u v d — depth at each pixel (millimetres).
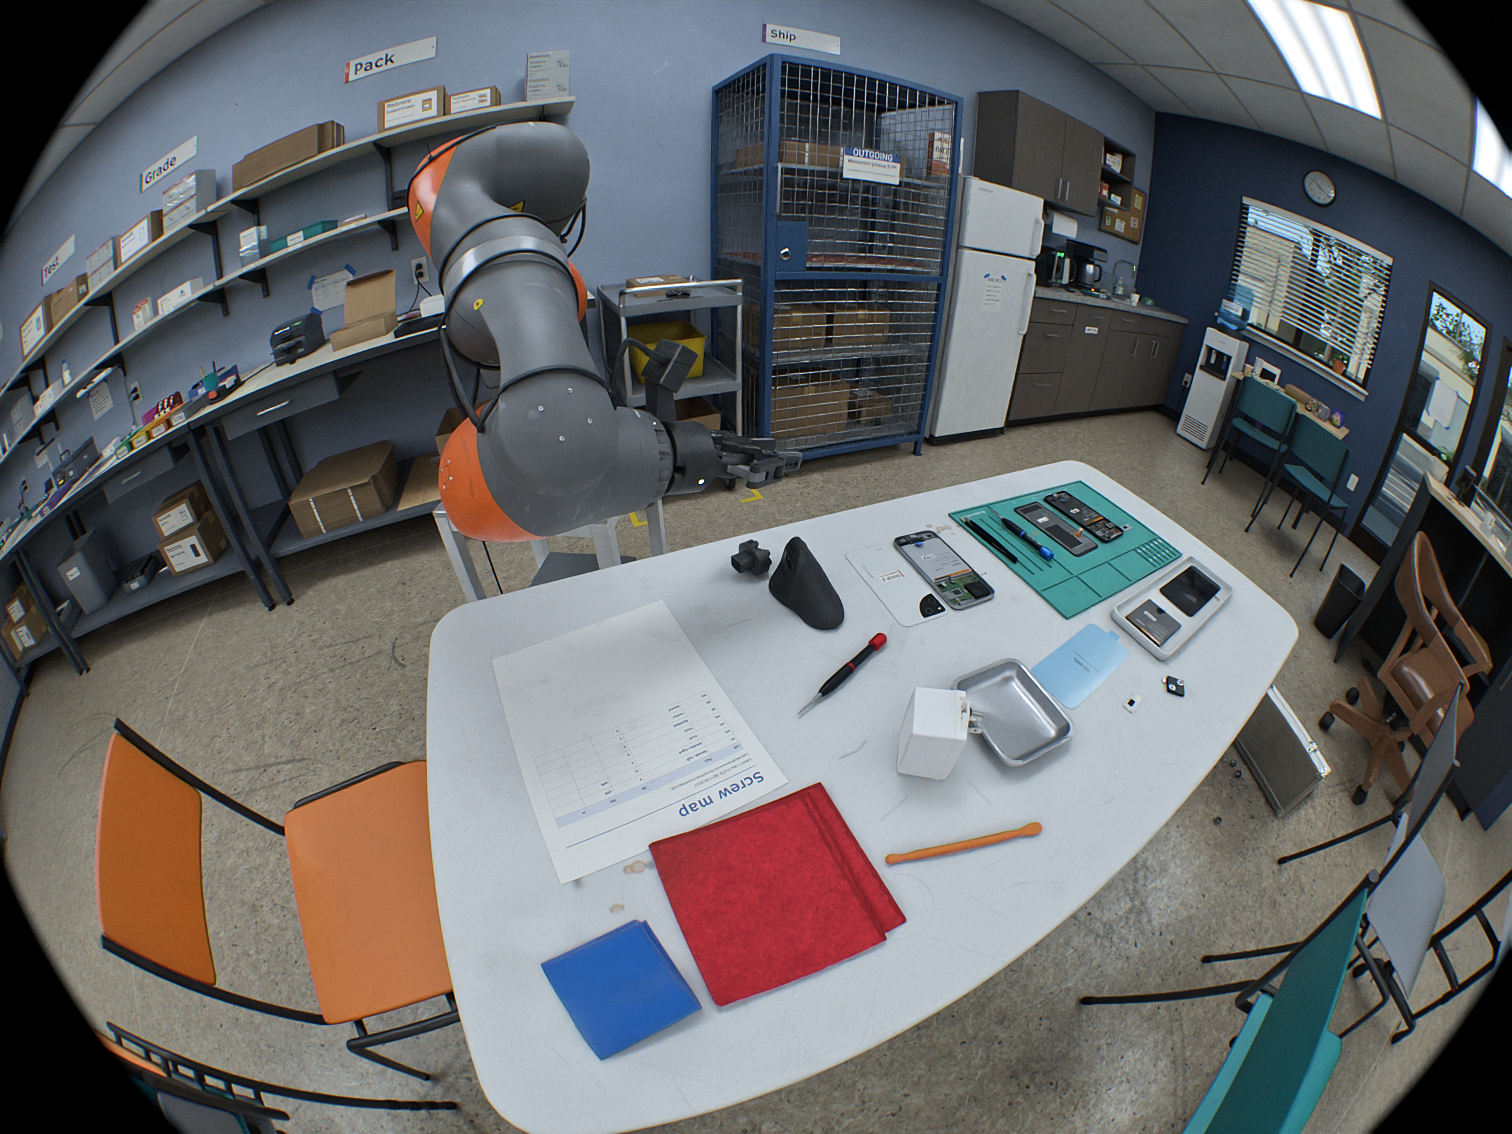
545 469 349
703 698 506
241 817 812
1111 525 775
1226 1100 147
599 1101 198
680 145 1841
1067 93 2229
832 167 1591
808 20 1603
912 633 587
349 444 1908
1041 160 2174
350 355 1213
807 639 577
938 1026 699
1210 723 455
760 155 1654
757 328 2160
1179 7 887
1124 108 2403
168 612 1364
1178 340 3257
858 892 344
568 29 1289
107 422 946
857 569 677
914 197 2214
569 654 543
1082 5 1320
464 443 365
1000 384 2647
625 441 431
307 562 1767
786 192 2166
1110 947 774
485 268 378
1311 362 2229
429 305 1495
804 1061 239
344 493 1548
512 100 1411
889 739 472
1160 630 573
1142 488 2512
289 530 1576
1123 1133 370
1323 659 1397
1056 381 2855
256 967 493
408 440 2058
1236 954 579
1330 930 212
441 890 314
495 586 1720
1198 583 657
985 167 2318
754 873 356
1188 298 3086
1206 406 3001
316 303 1487
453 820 369
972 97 2113
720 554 697
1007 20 1795
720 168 1978
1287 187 1800
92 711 744
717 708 497
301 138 893
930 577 658
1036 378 2762
